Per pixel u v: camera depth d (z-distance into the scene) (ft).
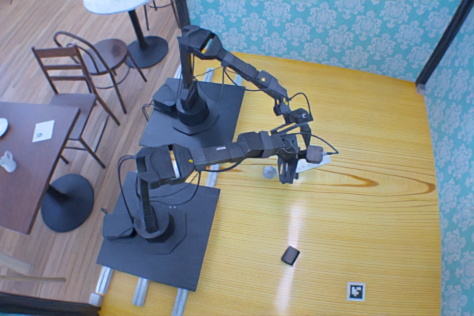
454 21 3.264
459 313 2.489
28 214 4.171
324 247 3.339
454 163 3.267
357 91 4.450
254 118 4.253
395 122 4.150
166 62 9.058
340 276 3.162
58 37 10.189
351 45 4.264
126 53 7.237
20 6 11.877
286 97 3.022
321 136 4.072
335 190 3.679
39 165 4.604
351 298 3.031
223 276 3.228
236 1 4.039
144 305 3.076
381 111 4.253
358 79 4.573
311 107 4.318
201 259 3.216
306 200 3.633
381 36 3.970
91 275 6.007
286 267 3.250
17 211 4.196
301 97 4.414
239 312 3.026
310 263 3.258
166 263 3.200
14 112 5.232
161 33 9.801
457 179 3.145
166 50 9.252
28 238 6.415
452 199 3.183
